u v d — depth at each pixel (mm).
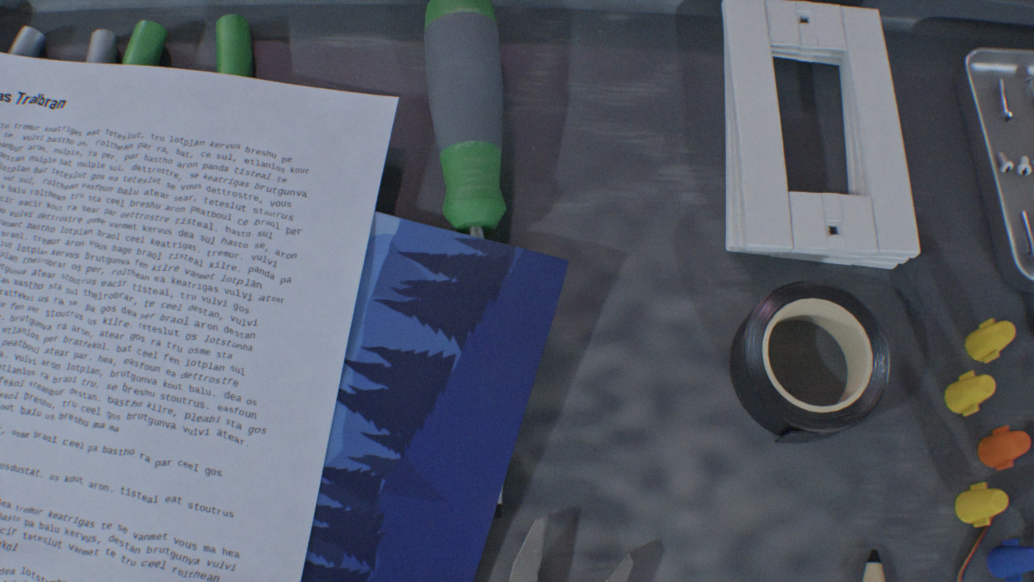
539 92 358
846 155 350
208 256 317
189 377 305
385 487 303
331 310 318
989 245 340
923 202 345
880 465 311
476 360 311
